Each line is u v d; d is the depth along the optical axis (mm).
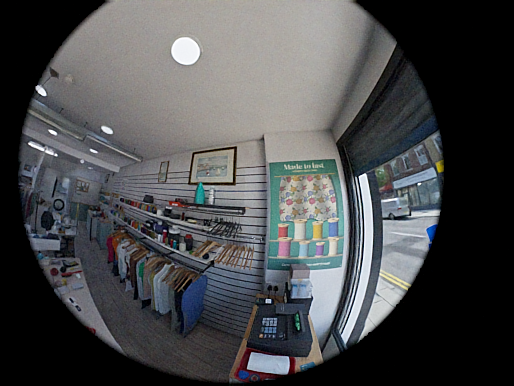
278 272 808
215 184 1444
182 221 1254
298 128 1142
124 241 1328
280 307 442
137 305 801
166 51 450
